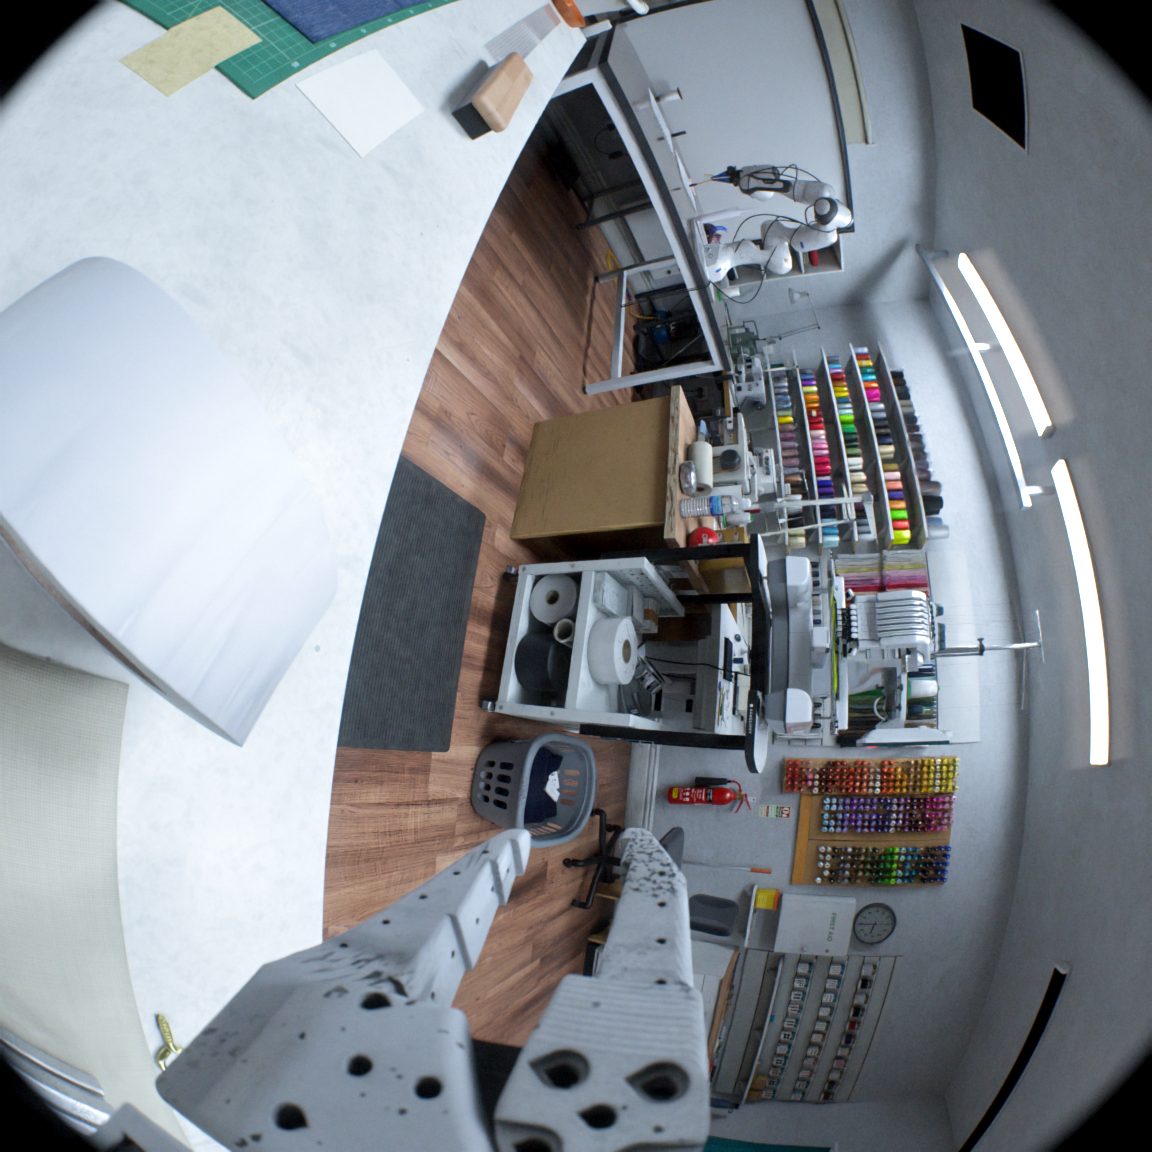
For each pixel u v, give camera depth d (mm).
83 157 60
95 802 94
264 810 158
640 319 3834
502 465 1913
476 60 281
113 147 70
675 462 1692
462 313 1675
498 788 1636
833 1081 1626
